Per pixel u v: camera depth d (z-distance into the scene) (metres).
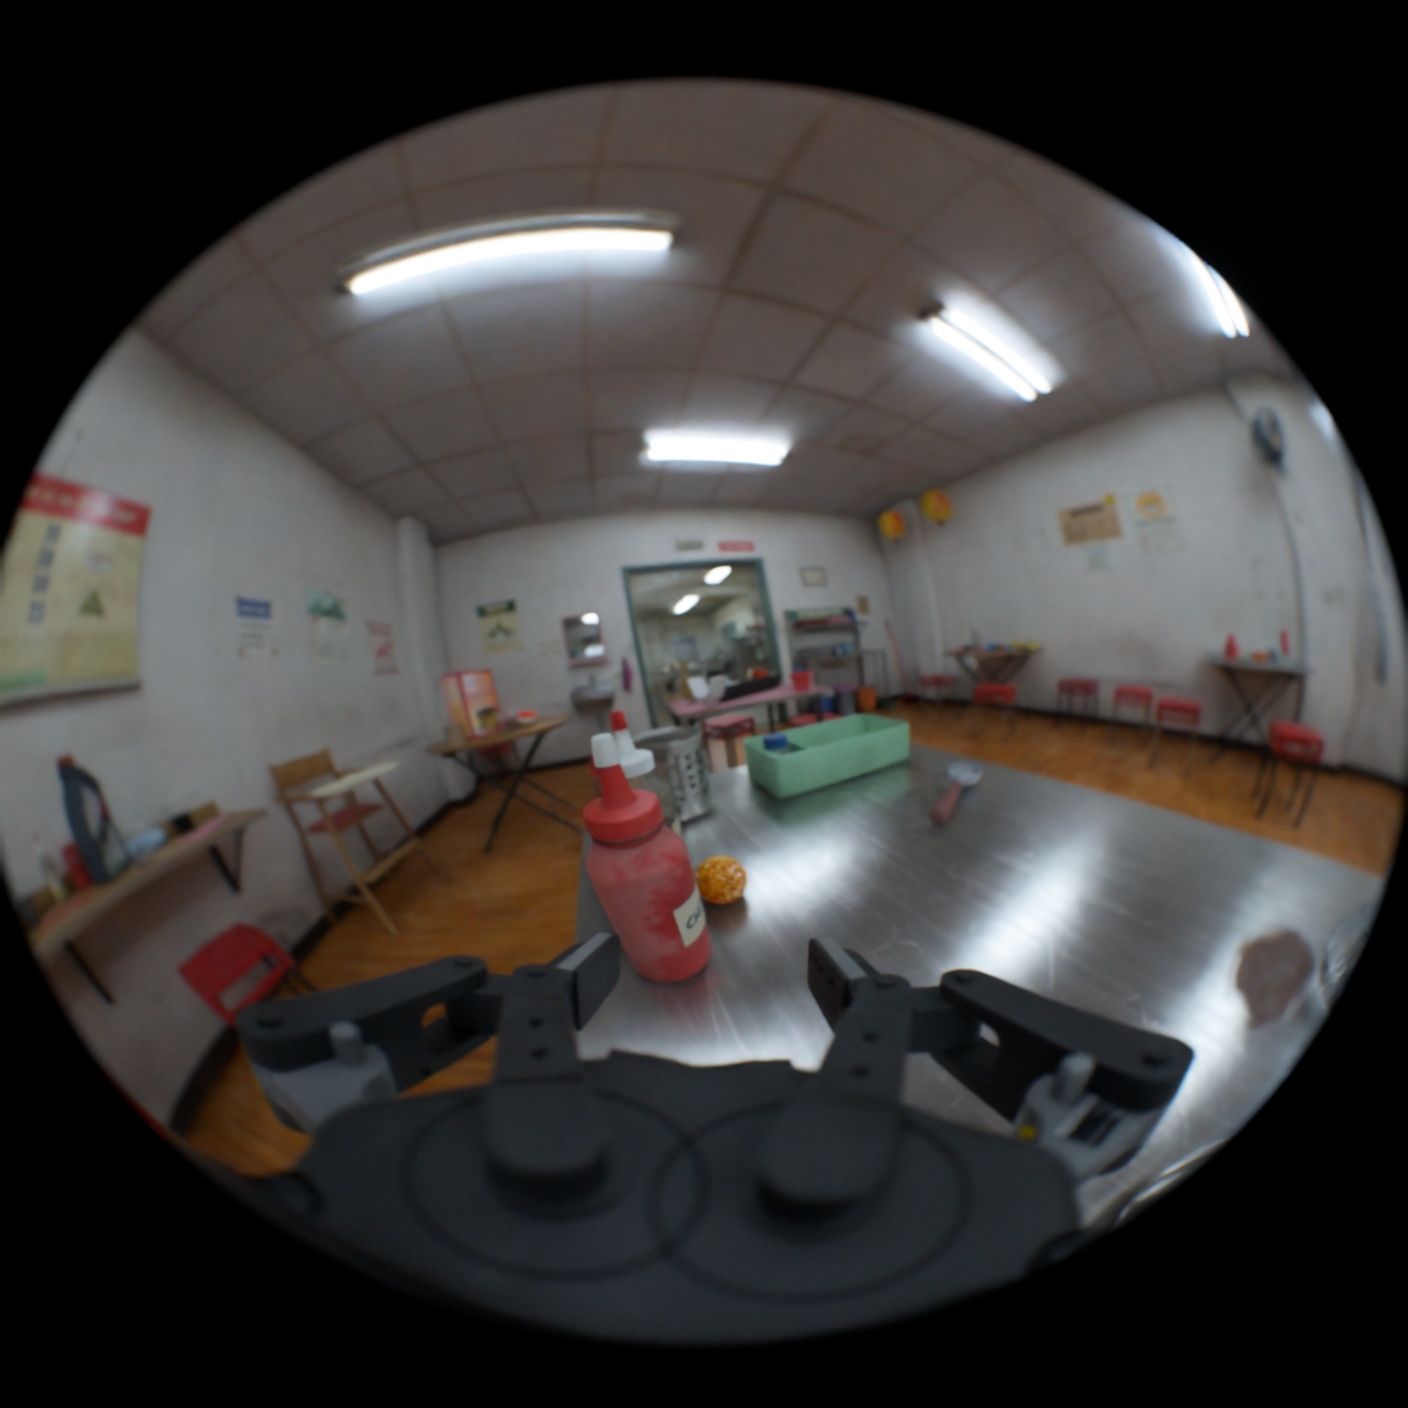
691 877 0.180
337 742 1.238
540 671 3.059
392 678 1.861
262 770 0.712
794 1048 0.111
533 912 1.082
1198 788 0.540
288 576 0.870
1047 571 1.852
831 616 3.698
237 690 0.620
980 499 2.182
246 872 0.484
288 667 0.926
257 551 0.634
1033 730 2.001
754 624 7.755
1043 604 2.003
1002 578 2.332
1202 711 0.758
